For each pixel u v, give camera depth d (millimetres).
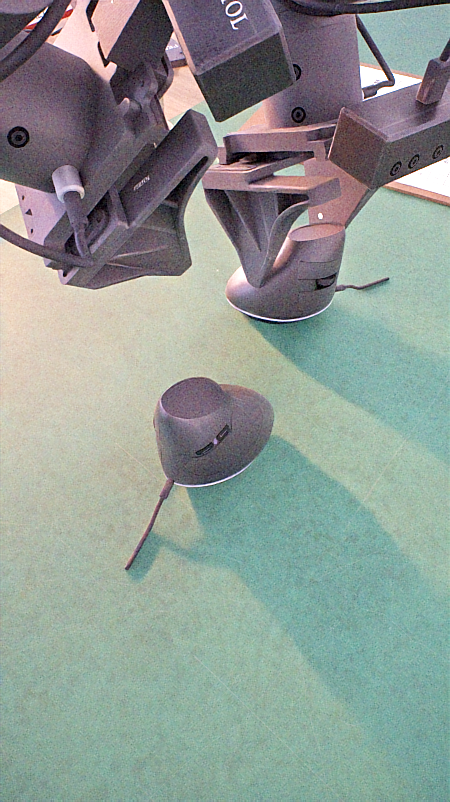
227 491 371
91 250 284
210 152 249
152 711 296
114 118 245
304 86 338
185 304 472
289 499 369
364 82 697
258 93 208
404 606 330
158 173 263
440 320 466
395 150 272
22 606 326
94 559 343
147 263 340
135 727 292
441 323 464
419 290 487
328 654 314
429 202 561
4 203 634
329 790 278
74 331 451
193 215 542
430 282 493
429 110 283
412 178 578
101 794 275
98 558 343
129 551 346
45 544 348
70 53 257
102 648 314
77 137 251
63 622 321
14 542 348
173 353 440
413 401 417
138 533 353
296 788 278
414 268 503
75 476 376
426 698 302
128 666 309
